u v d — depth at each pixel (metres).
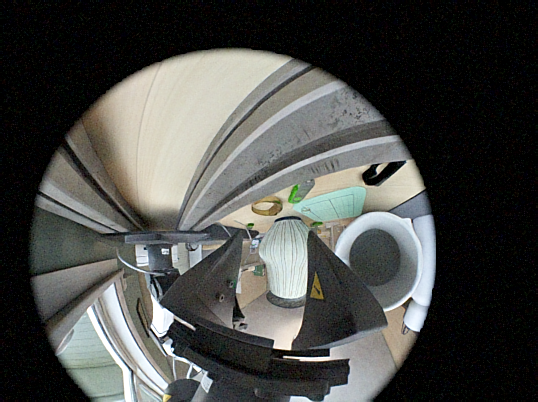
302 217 0.222
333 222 0.221
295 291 0.208
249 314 2.006
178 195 0.113
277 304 0.225
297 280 0.201
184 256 1.363
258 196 0.062
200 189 0.057
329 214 0.165
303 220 0.249
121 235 0.101
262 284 2.972
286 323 1.525
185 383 0.051
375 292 0.060
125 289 0.387
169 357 0.826
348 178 0.051
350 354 0.399
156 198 0.107
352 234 0.098
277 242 0.206
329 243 5.467
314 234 0.063
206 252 1.603
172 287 0.051
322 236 5.380
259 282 2.834
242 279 2.276
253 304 2.422
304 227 0.195
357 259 0.177
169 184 0.086
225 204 0.077
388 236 0.074
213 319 0.063
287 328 1.388
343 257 0.117
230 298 0.084
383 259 0.094
